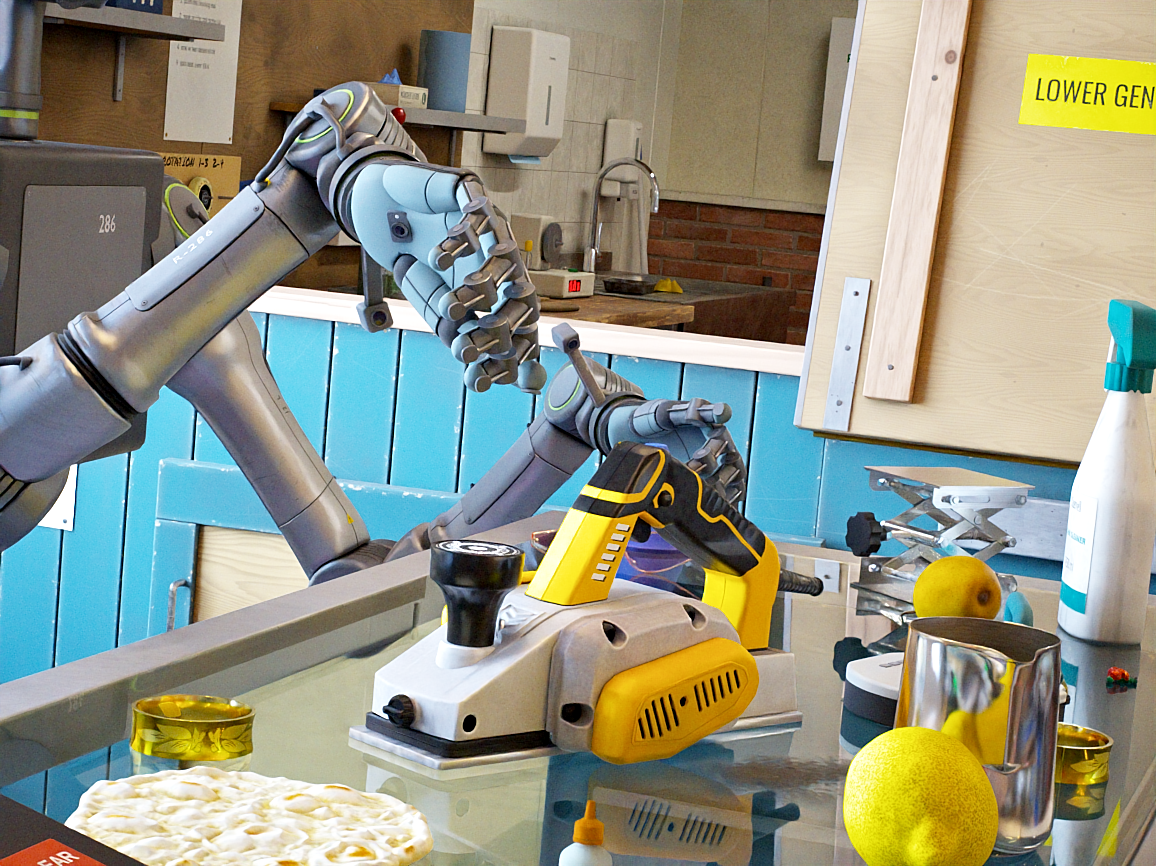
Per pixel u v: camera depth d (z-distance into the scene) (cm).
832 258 316.2
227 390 249.3
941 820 114.9
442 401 335.4
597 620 138.3
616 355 326.5
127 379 160.4
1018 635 130.7
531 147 681.3
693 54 832.4
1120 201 305.8
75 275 225.3
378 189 152.6
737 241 817.3
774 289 765.9
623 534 142.9
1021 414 305.9
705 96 832.2
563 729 137.5
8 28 223.8
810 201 822.9
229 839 114.1
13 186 211.9
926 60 314.2
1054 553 304.9
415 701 135.8
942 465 311.7
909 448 312.7
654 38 808.5
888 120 316.5
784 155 824.6
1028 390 306.1
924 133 312.9
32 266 216.7
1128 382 188.3
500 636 139.2
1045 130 310.0
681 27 833.0
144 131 501.0
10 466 161.8
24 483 163.3
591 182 764.7
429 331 333.5
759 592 151.6
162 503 334.3
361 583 185.5
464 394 334.6
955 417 308.4
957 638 131.4
